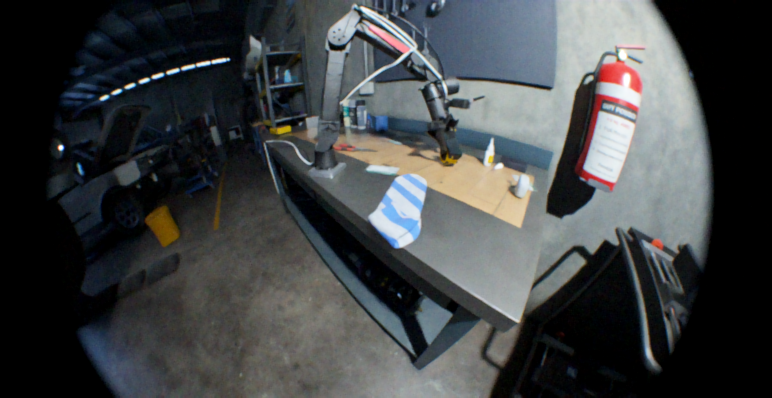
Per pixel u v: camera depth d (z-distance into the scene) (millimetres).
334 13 1060
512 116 587
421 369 639
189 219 1723
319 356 705
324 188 447
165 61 4486
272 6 1870
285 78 1644
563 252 553
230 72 10353
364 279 960
